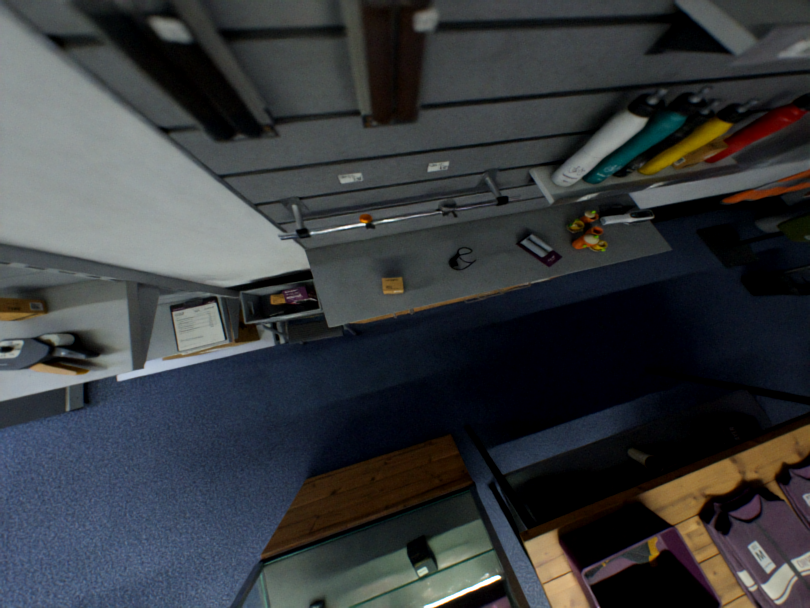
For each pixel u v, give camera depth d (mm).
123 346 622
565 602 625
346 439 1349
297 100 311
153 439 1274
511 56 318
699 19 282
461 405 1455
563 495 898
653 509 709
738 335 1765
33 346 566
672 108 413
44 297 643
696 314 1791
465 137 450
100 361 607
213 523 1188
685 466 776
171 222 532
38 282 614
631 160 570
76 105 279
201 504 1207
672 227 2037
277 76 278
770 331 1798
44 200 398
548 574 640
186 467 1249
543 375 1553
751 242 1874
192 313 1027
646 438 1036
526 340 1617
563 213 943
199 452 1273
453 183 603
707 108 444
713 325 1774
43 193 385
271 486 1254
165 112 289
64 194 396
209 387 1372
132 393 1332
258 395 1380
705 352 1700
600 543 623
